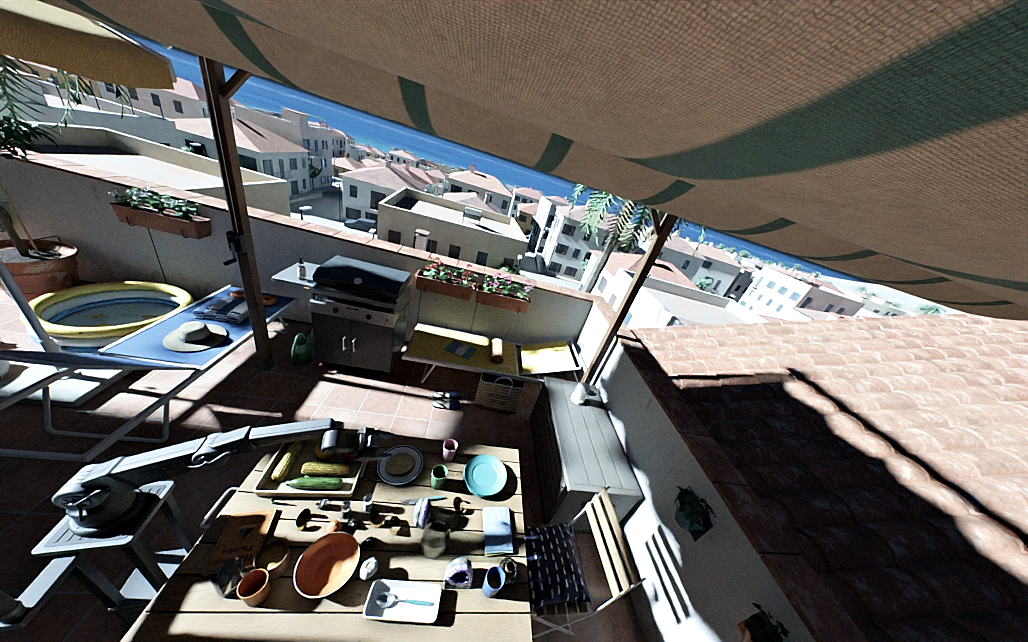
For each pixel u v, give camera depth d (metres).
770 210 0.167
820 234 0.491
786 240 0.533
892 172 0.083
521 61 0.078
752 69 0.061
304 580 0.973
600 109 0.093
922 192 0.088
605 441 2.225
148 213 2.377
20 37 1.030
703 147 0.098
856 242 0.181
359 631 0.928
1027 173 0.070
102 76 1.236
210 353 2.139
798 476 2.017
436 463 1.478
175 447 0.824
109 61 1.245
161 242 2.668
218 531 1.032
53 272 2.389
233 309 2.495
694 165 0.118
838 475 2.018
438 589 1.050
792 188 0.111
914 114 0.062
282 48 0.338
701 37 0.057
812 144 0.080
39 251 2.441
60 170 2.324
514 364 3.107
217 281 2.888
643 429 2.081
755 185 0.119
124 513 0.865
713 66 0.063
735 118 0.078
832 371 2.974
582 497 1.871
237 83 1.574
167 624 0.836
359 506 1.221
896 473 2.034
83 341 2.126
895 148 0.073
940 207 0.094
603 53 0.067
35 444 1.666
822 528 1.753
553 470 2.113
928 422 2.430
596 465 2.003
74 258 2.516
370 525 1.176
